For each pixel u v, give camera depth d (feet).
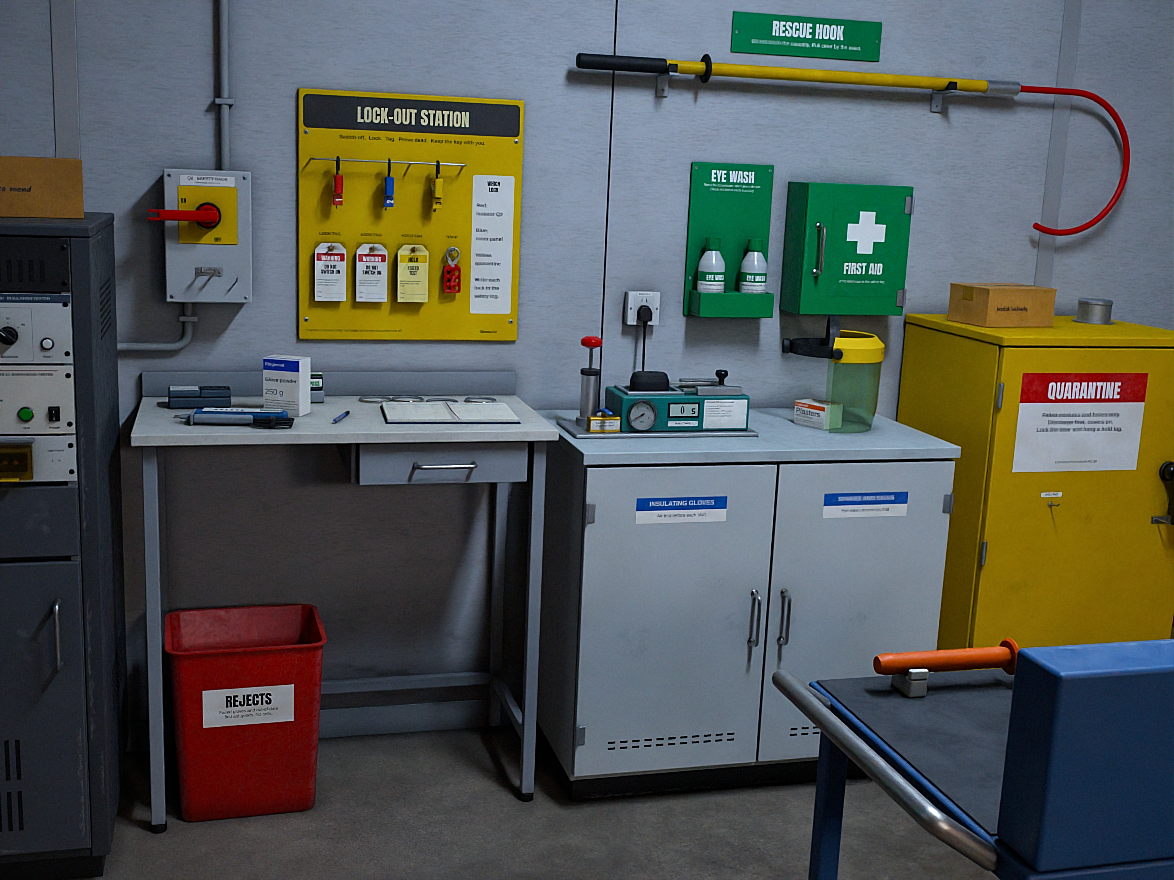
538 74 10.824
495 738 11.641
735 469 10.054
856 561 10.487
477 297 11.026
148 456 9.211
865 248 11.407
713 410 10.513
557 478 10.578
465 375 11.109
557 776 10.964
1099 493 11.088
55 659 8.473
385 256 10.695
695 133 11.265
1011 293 11.162
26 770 8.699
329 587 11.257
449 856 9.627
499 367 11.244
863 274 11.452
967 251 12.152
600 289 11.332
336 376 10.834
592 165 11.093
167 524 10.800
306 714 10.000
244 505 10.930
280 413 9.581
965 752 5.014
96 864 9.139
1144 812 4.221
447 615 11.581
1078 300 11.941
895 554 10.566
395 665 11.553
